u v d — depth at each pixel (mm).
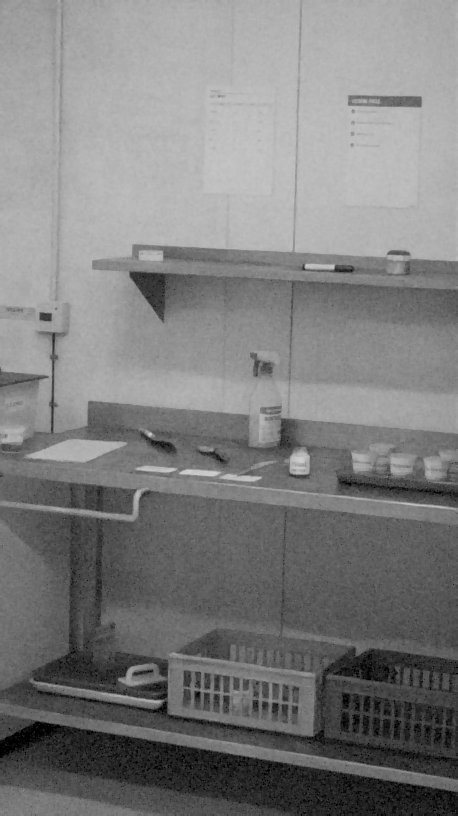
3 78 5525
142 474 4674
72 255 5498
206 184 5293
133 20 5332
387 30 5028
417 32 4995
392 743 4645
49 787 5061
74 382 5543
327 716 4712
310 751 4631
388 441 5080
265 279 5256
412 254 5071
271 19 5160
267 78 5185
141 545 5513
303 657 5019
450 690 4867
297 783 5148
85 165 5447
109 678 5134
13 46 5500
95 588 5456
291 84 5158
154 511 5483
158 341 5414
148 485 4664
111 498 5536
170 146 5329
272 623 5368
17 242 5569
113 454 4960
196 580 5452
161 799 4993
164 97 5319
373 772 4535
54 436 5234
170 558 5479
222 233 5294
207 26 5241
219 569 5418
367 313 5143
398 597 5200
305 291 5211
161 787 5087
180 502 5444
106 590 5579
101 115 5407
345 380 5192
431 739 4600
